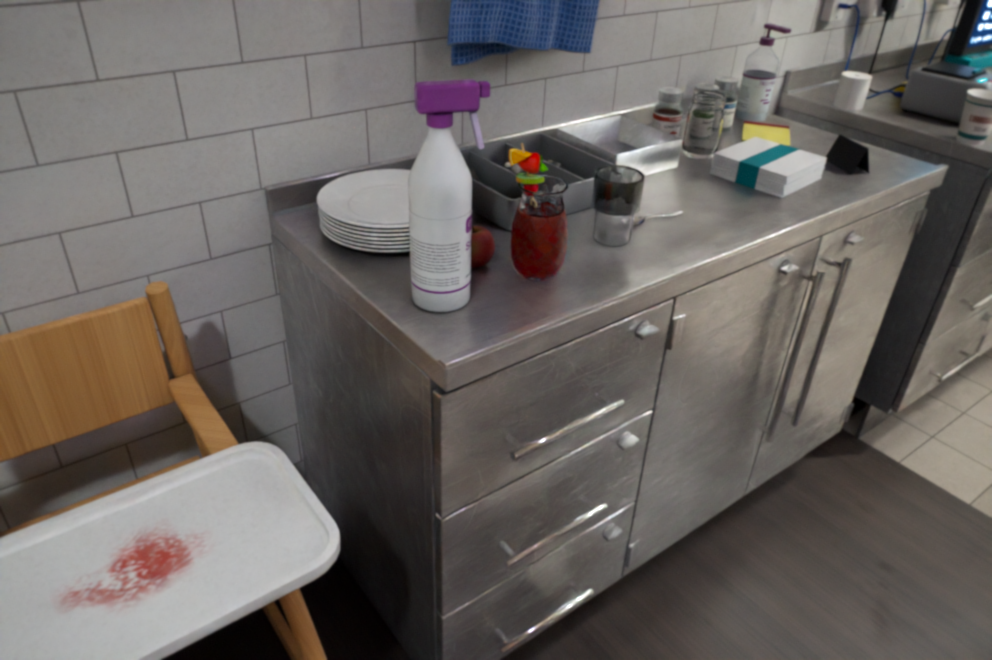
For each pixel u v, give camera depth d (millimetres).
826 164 1604
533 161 1048
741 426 1612
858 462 2142
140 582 835
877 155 1663
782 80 2059
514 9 1320
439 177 941
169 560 860
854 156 1555
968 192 1774
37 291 1137
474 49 1356
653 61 1718
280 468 988
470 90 915
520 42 1354
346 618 1659
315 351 1330
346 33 1245
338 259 1170
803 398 1635
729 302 1331
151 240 1206
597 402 1218
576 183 1310
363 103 1323
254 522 914
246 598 806
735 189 1467
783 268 1378
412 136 1416
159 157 1155
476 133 954
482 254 1132
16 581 831
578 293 1105
